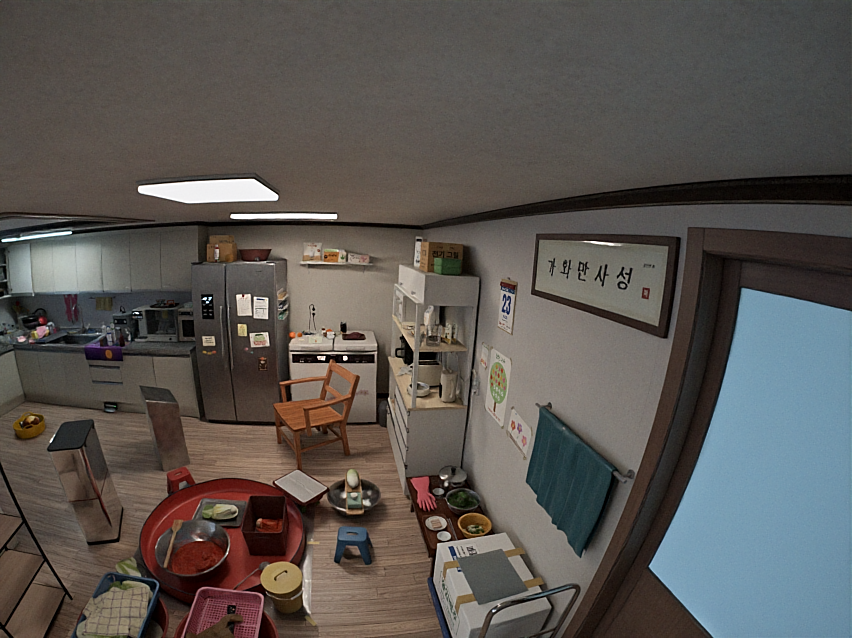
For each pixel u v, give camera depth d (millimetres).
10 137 364
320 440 3551
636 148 606
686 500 891
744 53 211
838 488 425
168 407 2587
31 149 458
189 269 3554
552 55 337
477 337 2520
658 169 710
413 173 1164
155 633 1173
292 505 2444
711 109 353
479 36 319
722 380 817
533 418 1717
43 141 442
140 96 394
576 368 1385
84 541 1574
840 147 277
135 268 3388
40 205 1120
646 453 955
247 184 1131
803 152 350
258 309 3400
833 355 486
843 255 392
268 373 3565
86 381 3186
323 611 1626
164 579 1551
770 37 170
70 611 1056
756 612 530
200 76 379
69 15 166
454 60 383
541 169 937
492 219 2229
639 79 342
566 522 1256
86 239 3138
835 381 477
